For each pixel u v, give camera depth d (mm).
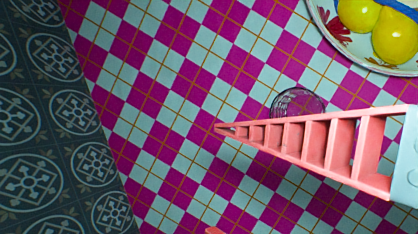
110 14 434
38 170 356
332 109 428
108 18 436
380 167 436
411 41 295
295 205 458
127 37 438
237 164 455
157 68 442
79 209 396
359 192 445
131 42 439
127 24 435
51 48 411
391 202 443
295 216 461
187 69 438
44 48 401
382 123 82
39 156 361
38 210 346
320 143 93
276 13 413
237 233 475
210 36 426
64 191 382
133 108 456
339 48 323
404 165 65
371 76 415
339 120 79
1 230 307
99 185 435
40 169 359
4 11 361
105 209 436
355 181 74
